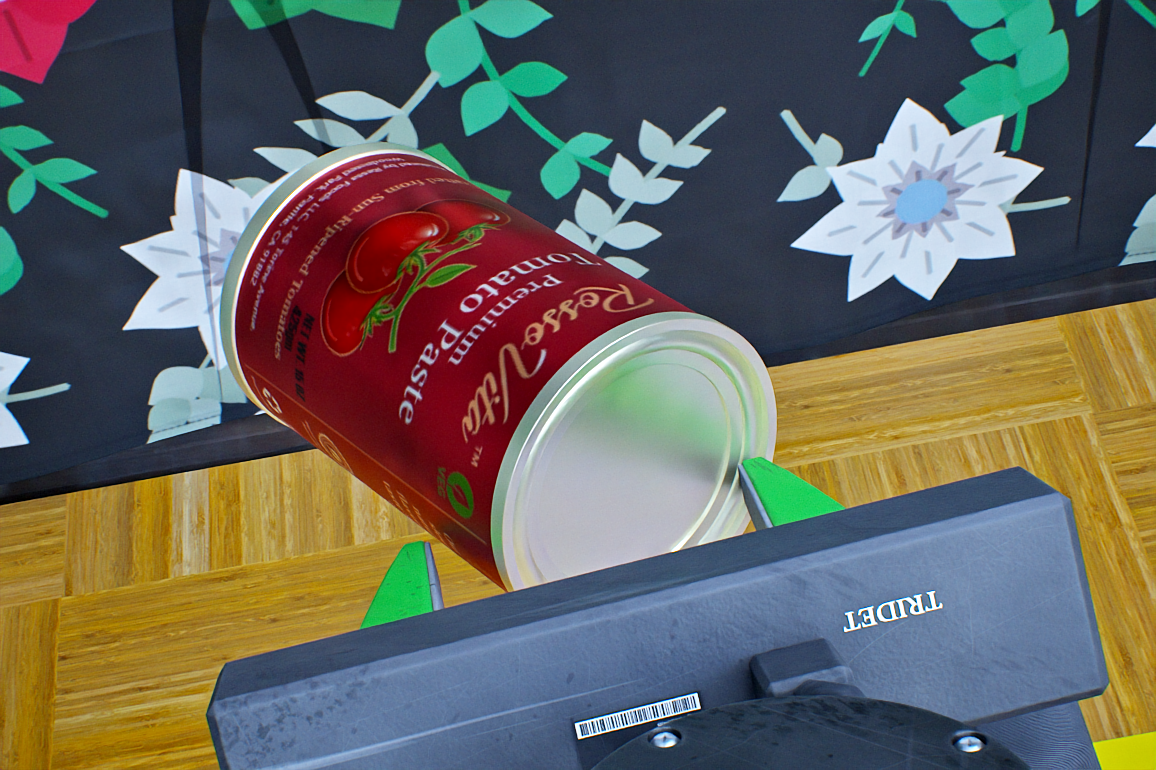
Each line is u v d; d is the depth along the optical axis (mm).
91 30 861
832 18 878
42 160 891
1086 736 397
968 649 349
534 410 495
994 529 347
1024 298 1038
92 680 900
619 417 512
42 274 923
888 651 349
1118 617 856
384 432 529
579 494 514
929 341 970
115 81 876
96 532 956
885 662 349
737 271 948
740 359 525
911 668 349
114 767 868
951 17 892
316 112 897
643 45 875
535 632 345
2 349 940
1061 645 350
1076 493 901
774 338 972
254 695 344
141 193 910
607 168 910
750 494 521
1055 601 349
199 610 918
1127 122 939
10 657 914
